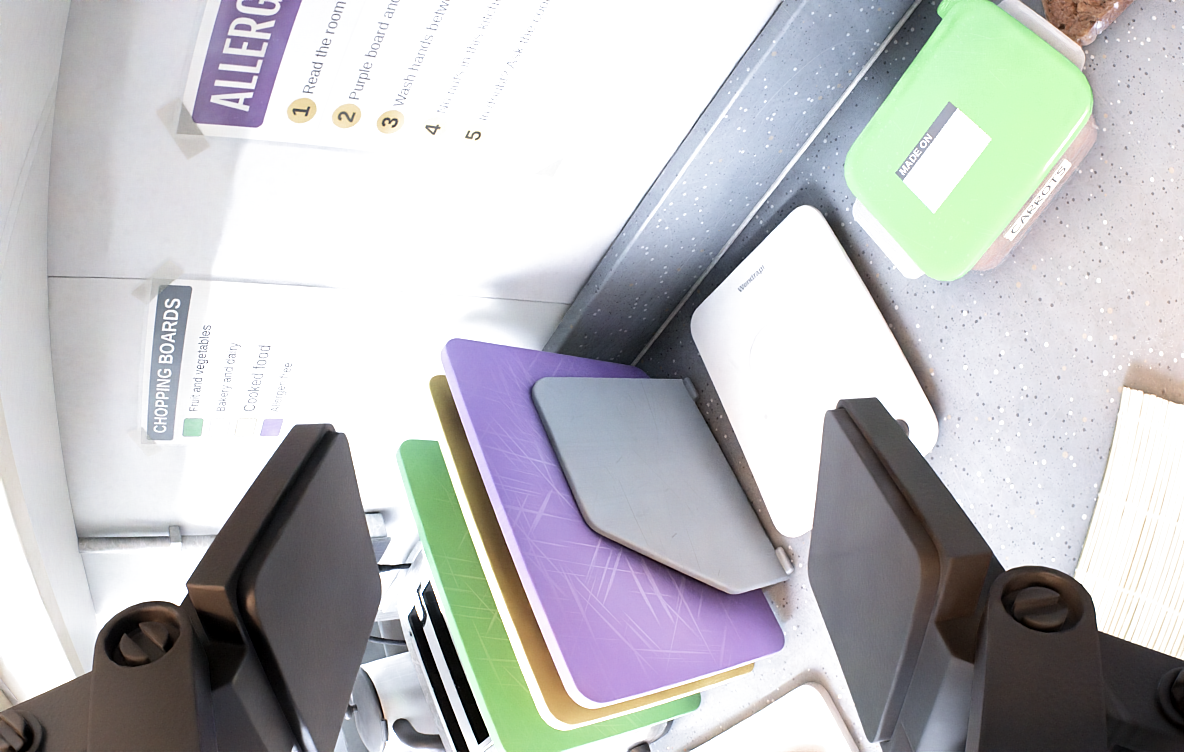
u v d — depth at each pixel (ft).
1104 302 1.262
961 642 0.209
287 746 0.236
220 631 0.218
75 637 1.553
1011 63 1.181
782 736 1.885
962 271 1.314
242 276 1.633
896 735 0.244
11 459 0.403
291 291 1.734
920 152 1.375
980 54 1.236
